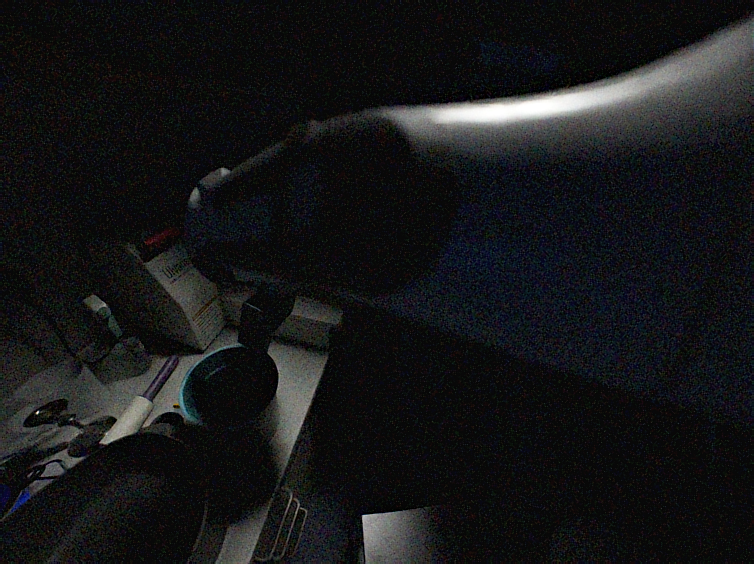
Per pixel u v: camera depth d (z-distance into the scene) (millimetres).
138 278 462
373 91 1673
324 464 1047
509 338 70
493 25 1482
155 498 314
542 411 1335
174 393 480
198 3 578
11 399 383
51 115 377
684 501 956
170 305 489
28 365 401
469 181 59
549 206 52
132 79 337
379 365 1544
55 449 353
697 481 1030
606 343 52
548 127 53
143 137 546
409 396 1384
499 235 58
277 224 79
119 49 377
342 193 65
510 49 2718
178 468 355
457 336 1018
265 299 340
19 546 246
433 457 1112
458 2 1445
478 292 64
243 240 112
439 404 1355
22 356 393
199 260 171
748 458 1054
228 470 382
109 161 480
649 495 956
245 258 110
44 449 352
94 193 464
